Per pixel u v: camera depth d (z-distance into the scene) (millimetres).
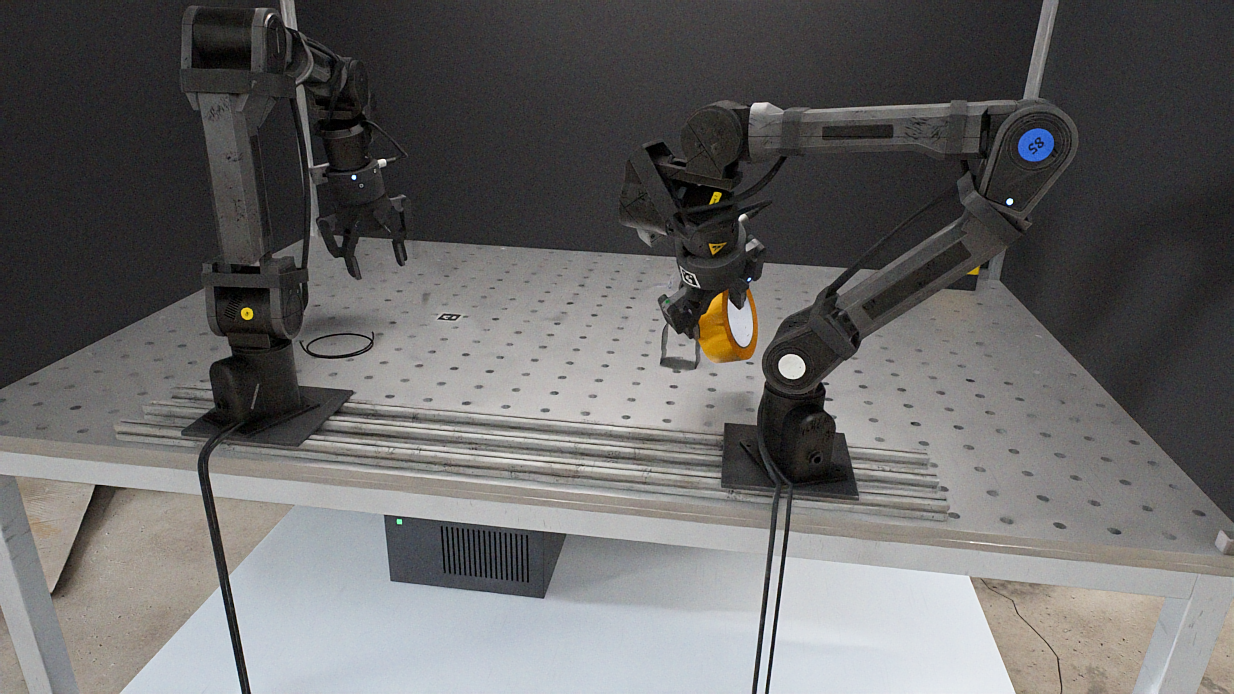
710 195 815
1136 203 1093
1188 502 875
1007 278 1571
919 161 1572
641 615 1495
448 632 1441
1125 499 877
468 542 1503
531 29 1580
